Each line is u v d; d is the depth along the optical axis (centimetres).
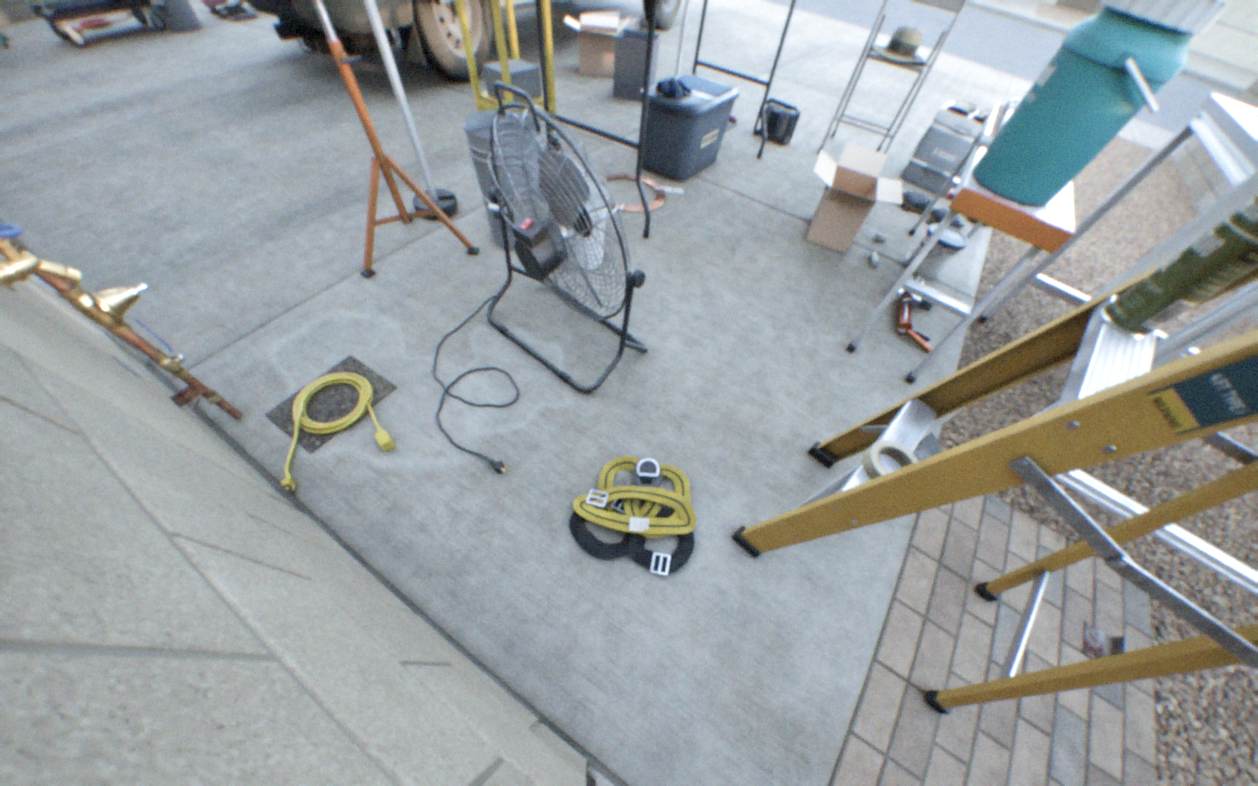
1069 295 124.5
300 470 93.7
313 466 94.4
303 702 25.0
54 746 12.0
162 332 112.6
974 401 66.3
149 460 42.3
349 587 60.0
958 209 88.5
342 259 134.3
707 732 74.0
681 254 149.4
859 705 78.2
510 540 89.3
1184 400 27.8
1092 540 38.2
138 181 154.0
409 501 91.9
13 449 24.5
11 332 43.8
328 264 132.5
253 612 30.4
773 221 169.0
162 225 139.2
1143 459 118.7
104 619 18.4
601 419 107.3
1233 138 68.1
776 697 77.7
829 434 111.3
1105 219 215.1
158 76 213.7
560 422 105.8
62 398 38.4
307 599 41.9
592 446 102.9
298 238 139.1
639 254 147.1
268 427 98.9
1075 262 180.9
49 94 195.8
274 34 262.6
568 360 117.0
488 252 141.1
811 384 120.4
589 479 98.2
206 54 235.8
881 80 314.4
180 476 45.6
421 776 27.3
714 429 108.6
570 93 230.4
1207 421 27.4
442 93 217.8
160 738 15.2
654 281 139.3
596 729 73.0
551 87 162.8
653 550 90.6
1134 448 31.8
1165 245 53.5
